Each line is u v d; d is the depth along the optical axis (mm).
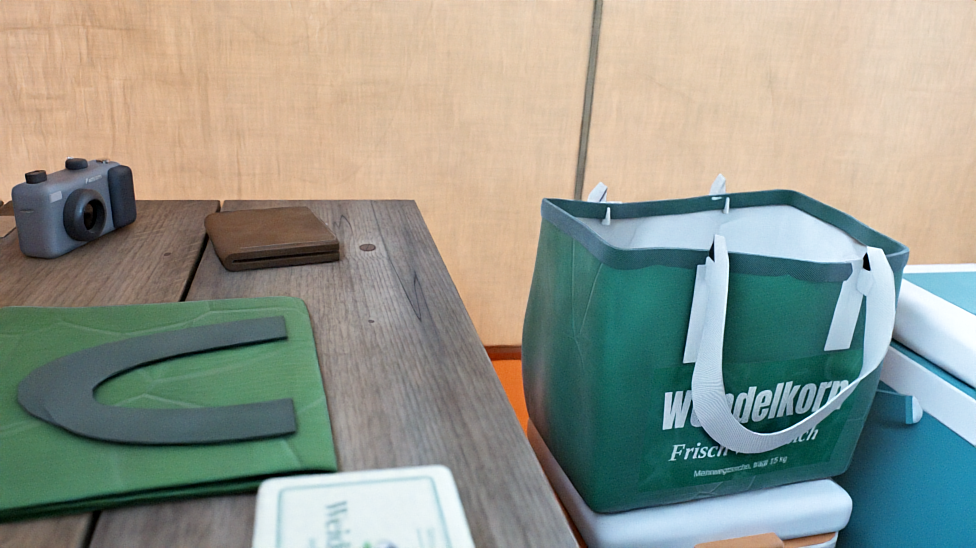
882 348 618
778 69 939
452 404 410
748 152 975
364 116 847
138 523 307
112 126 817
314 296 540
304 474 333
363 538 253
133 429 352
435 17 839
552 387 693
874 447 831
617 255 579
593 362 618
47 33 775
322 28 817
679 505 692
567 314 658
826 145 1010
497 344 1004
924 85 987
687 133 955
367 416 394
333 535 254
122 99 808
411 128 867
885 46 975
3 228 635
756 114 957
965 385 720
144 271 566
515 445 377
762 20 914
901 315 785
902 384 783
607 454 638
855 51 973
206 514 315
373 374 437
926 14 960
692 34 908
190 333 454
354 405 404
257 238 597
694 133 957
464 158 908
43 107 796
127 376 406
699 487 677
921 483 766
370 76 835
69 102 802
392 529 258
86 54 790
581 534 699
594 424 634
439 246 934
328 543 250
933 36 967
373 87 839
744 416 653
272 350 438
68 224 577
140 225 667
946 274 854
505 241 955
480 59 873
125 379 403
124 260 585
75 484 315
